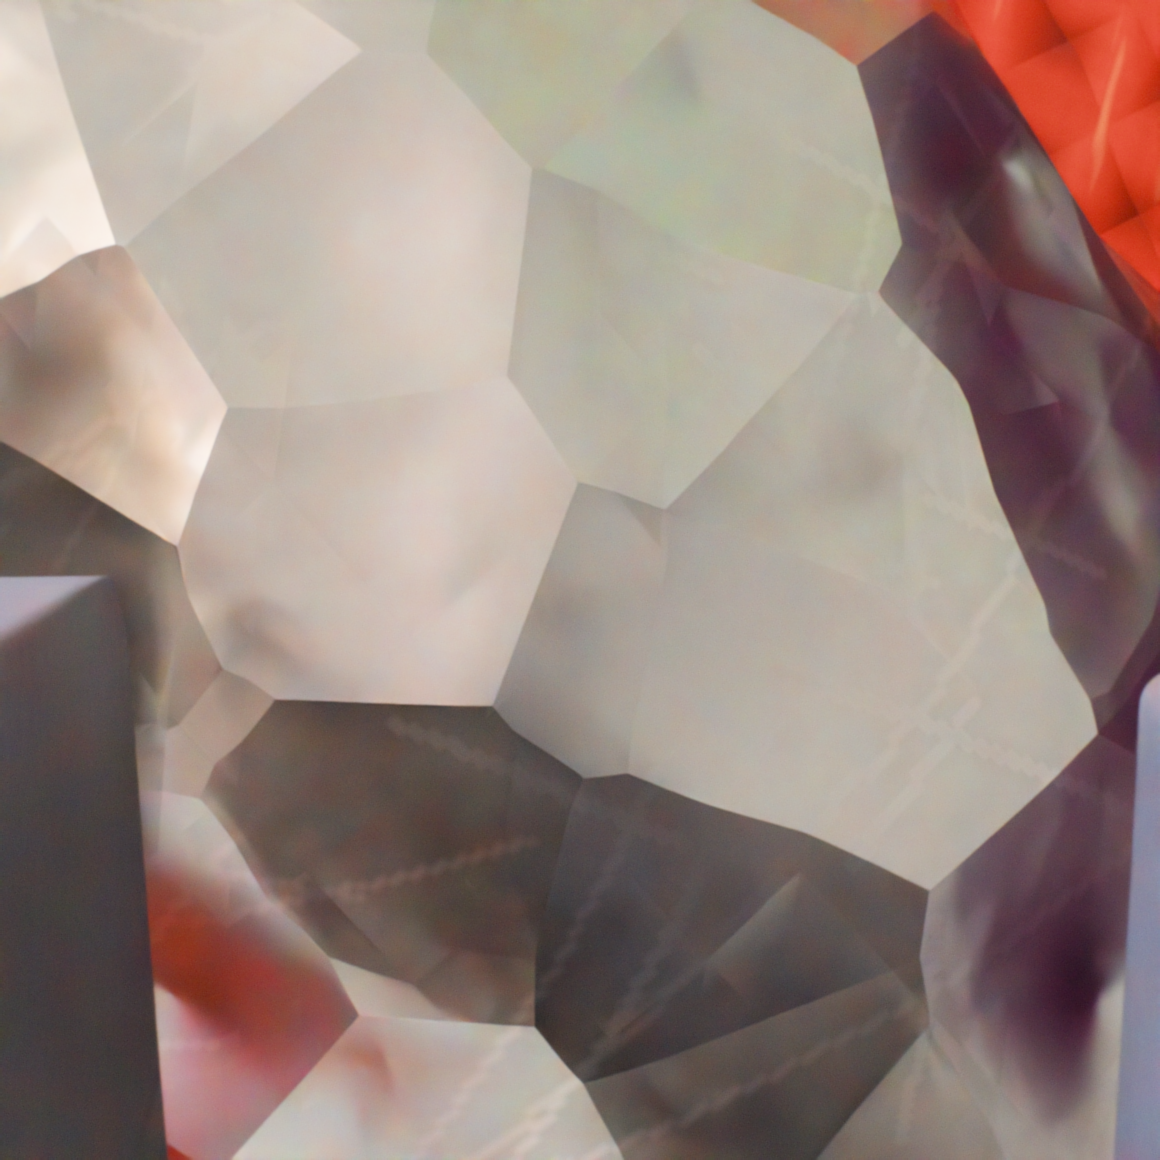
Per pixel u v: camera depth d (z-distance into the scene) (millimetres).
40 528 137
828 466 138
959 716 137
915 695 137
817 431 139
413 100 137
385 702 134
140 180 134
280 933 137
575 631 135
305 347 135
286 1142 143
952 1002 137
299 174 136
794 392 139
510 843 135
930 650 137
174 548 133
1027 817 138
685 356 138
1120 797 141
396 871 135
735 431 138
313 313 135
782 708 136
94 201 134
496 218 136
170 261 134
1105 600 143
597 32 142
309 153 136
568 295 136
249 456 133
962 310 146
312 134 136
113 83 136
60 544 136
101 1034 87
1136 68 213
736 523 137
